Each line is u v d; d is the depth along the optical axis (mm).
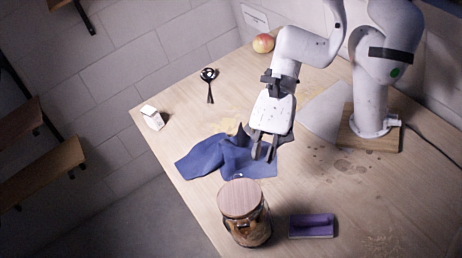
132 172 2230
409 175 877
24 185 1637
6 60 1462
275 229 889
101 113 1905
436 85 943
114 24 1676
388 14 688
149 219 2116
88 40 1653
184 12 1824
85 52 1678
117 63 1798
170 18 1805
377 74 752
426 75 961
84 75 1740
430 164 877
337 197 900
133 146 2129
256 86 1295
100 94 1843
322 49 794
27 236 2070
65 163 1658
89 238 2132
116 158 2113
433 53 886
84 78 1749
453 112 929
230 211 758
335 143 1002
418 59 957
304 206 911
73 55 1654
